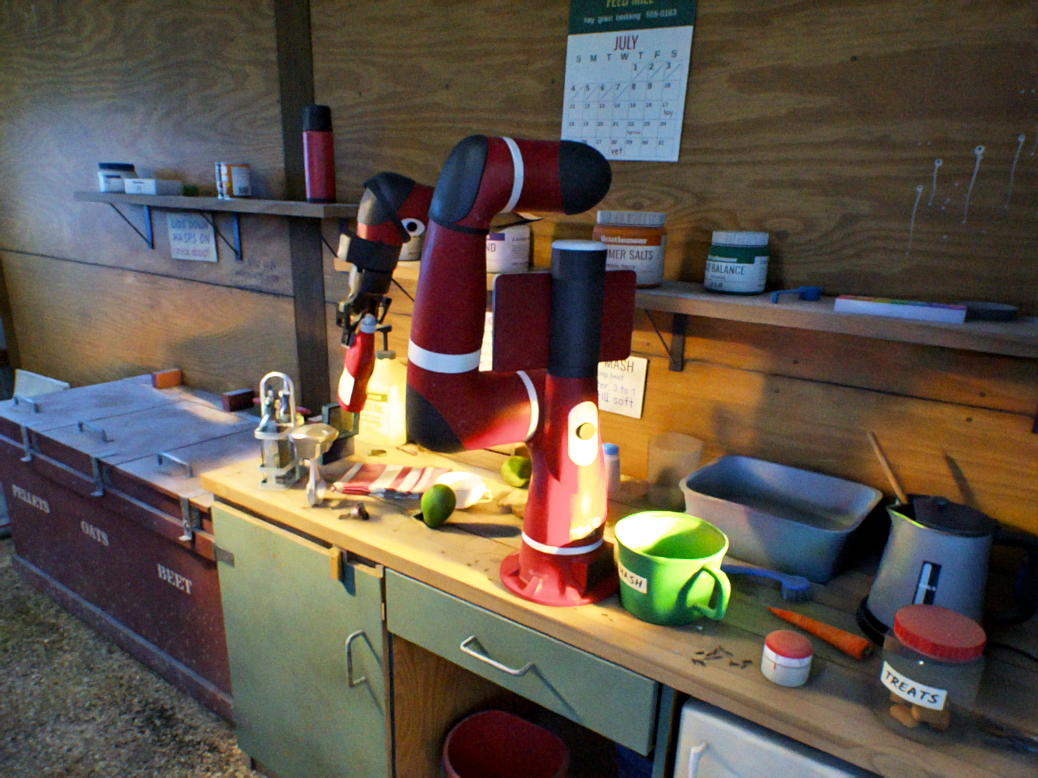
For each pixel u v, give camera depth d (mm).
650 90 1492
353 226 2080
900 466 1397
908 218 1289
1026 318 1195
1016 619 1078
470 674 1695
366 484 1617
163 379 2738
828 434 1460
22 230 3279
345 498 1571
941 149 1237
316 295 2242
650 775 1578
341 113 2001
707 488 1489
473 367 1084
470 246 966
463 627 1283
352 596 1450
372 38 1876
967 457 1328
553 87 1619
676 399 1632
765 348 1490
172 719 2112
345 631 1493
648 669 1072
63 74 2767
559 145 986
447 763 1537
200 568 1908
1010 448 1285
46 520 2440
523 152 949
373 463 1731
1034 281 1208
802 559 1275
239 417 2444
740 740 1026
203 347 2670
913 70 1232
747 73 1383
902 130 1262
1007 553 1328
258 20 2099
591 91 1566
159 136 2511
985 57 1173
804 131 1351
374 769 1555
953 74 1202
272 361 2452
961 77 1197
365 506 1535
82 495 2224
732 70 1397
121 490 2062
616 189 1592
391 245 1329
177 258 2616
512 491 1635
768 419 1523
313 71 2023
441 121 1816
